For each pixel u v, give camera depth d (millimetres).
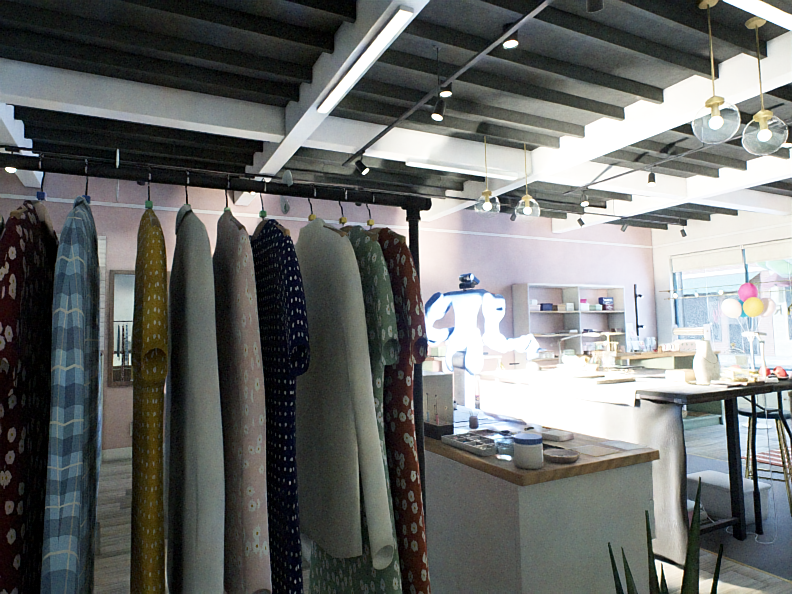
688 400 2630
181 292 875
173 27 2961
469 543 1437
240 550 790
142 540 756
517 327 7651
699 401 2670
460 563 1475
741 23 3044
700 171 5737
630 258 8997
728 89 3450
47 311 863
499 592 1319
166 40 3033
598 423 3125
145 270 764
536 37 3144
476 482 1412
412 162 4575
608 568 1374
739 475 3031
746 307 6205
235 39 3095
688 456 4961
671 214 7912
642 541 1438
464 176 5705
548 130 4365
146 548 744
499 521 1322
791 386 3061
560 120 4412
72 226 682
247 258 820
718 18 2989
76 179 5333
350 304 887
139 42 2966
